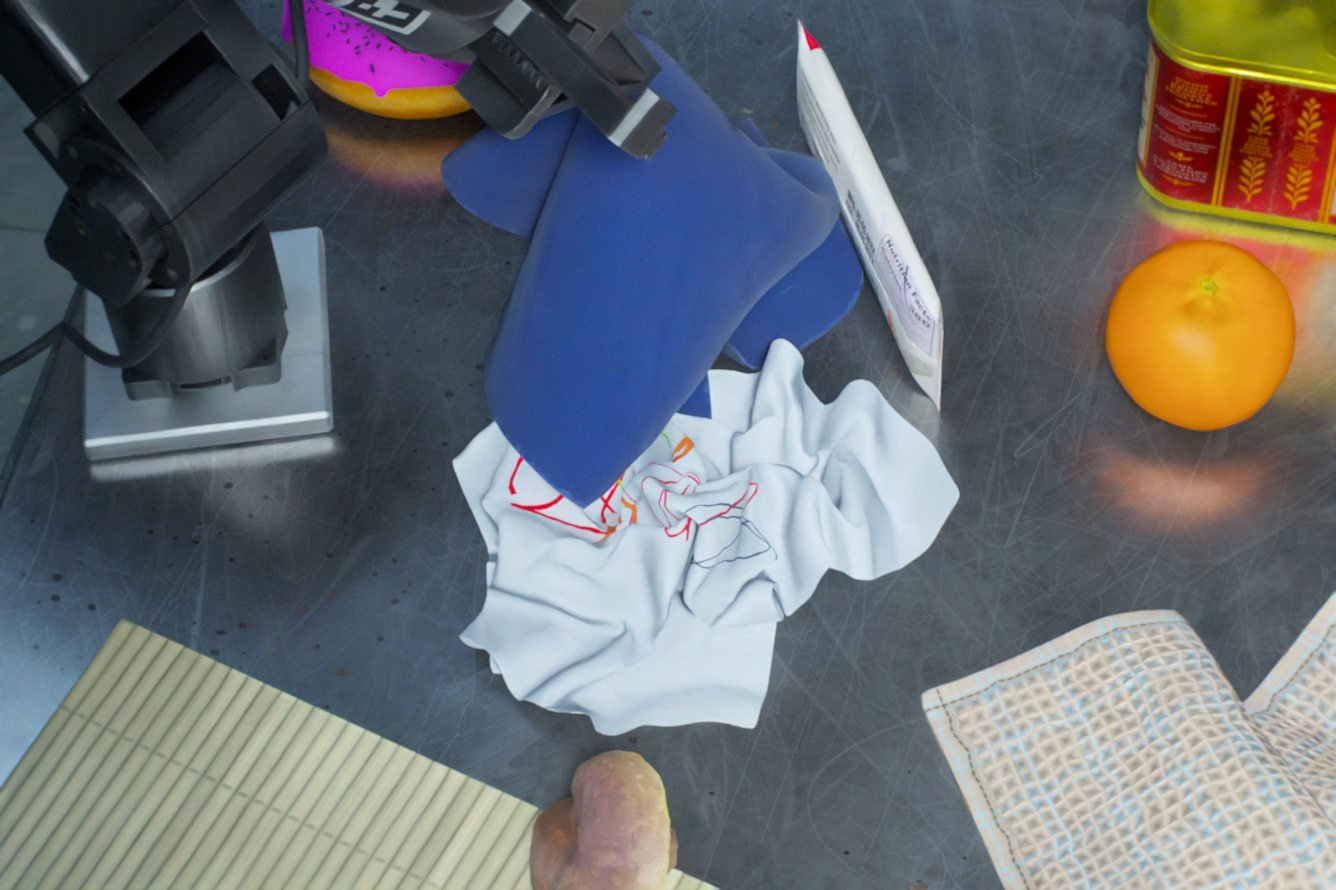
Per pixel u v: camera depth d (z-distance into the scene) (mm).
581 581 886
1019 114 1021
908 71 1037
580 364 879
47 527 934
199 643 903
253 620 907
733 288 891
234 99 852
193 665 893
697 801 860
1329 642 878
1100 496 919
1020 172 1005
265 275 928
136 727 881
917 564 907
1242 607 891
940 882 839
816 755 867
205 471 944
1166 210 991
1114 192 997
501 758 872
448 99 1015
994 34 1046
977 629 891
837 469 909
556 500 905
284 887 844
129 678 892
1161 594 895
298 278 978
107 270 877
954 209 996
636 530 883
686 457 895
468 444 945
